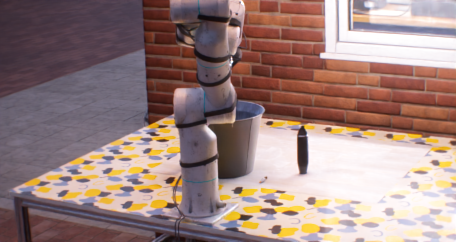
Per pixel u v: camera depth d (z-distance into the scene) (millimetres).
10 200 5643
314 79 4326
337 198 3263
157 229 3159
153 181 3511
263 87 4463
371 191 3317
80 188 3455
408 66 4088
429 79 4060
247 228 3020
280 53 4380
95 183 3507
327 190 3346
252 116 3648
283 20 4323
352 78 4232
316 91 4334
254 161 3592
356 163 3638
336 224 3024
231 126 3422
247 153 3508
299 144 3497
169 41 4650
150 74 4752
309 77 4333
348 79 4242
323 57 4272
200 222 3068
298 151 3514
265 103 4483
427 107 4097
